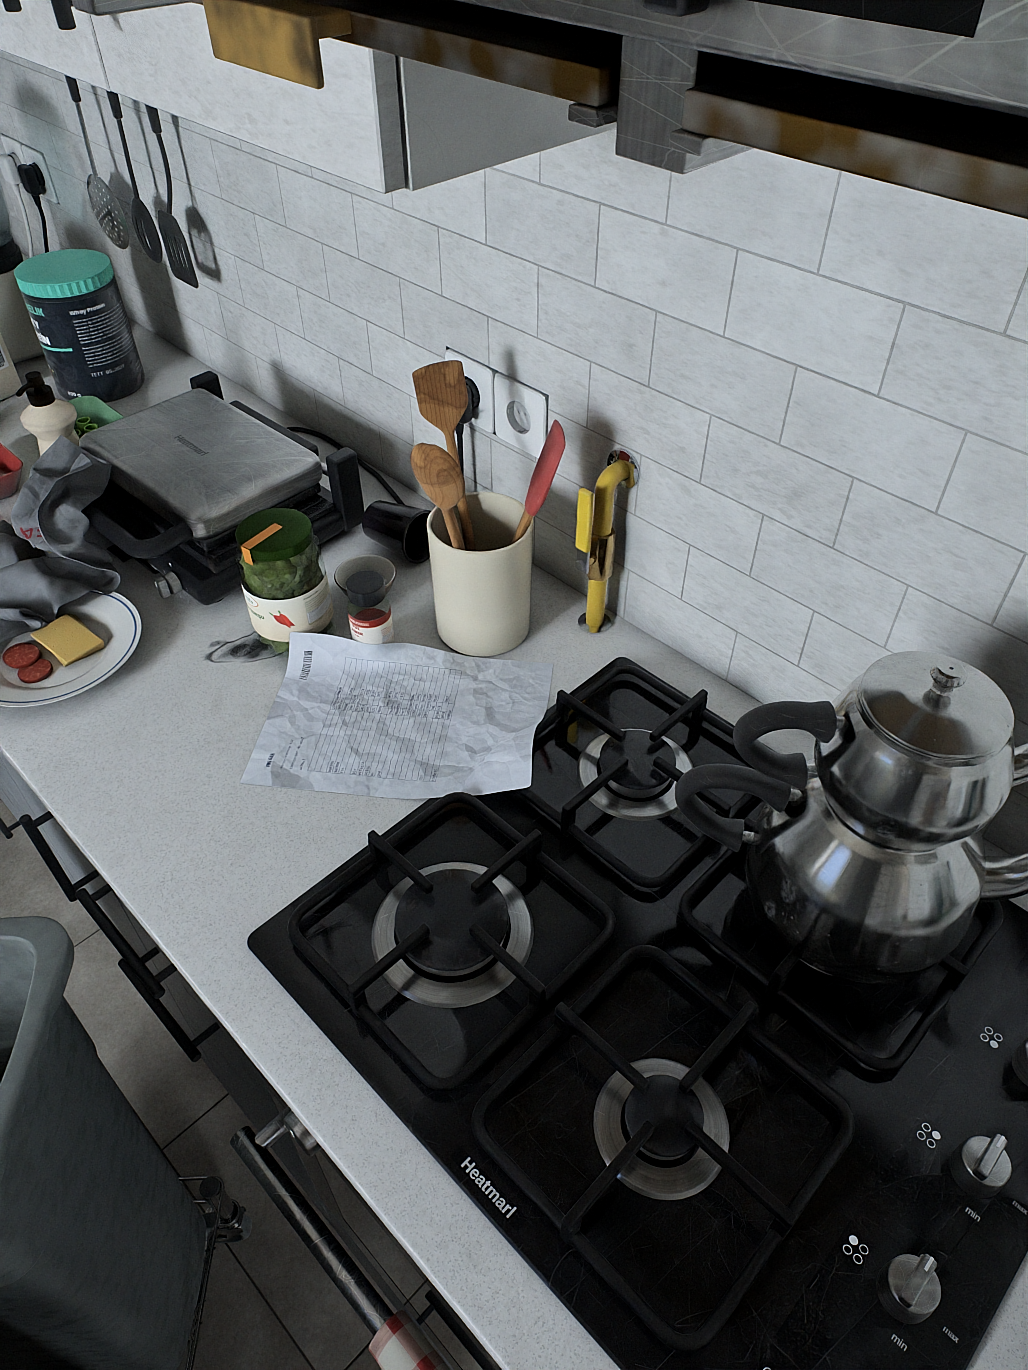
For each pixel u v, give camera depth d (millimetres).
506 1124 700
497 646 1058
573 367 964
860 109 210
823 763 662
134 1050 1651
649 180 789
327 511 1185
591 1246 629
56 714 1002
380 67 505
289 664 1048
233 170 1221
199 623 1107
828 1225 653
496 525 1064
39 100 1514
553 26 277
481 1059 718
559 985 762
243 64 311
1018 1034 751
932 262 660
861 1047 727
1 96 1608
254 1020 762
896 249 673
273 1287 1398
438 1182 677
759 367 805
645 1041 745
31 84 1505
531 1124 700
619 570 1076
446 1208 665
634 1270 633
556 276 917
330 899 836
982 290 646
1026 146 191
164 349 1611
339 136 548
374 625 1014
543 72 248
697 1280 629
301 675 1044
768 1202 625
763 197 725
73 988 1733
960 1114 707
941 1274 632
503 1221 654
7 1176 766
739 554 932
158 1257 1120
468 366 1076
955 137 196
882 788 622
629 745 933
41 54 755
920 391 714
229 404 1242
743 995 773
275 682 1038
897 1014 762
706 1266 635
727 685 1038
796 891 711
